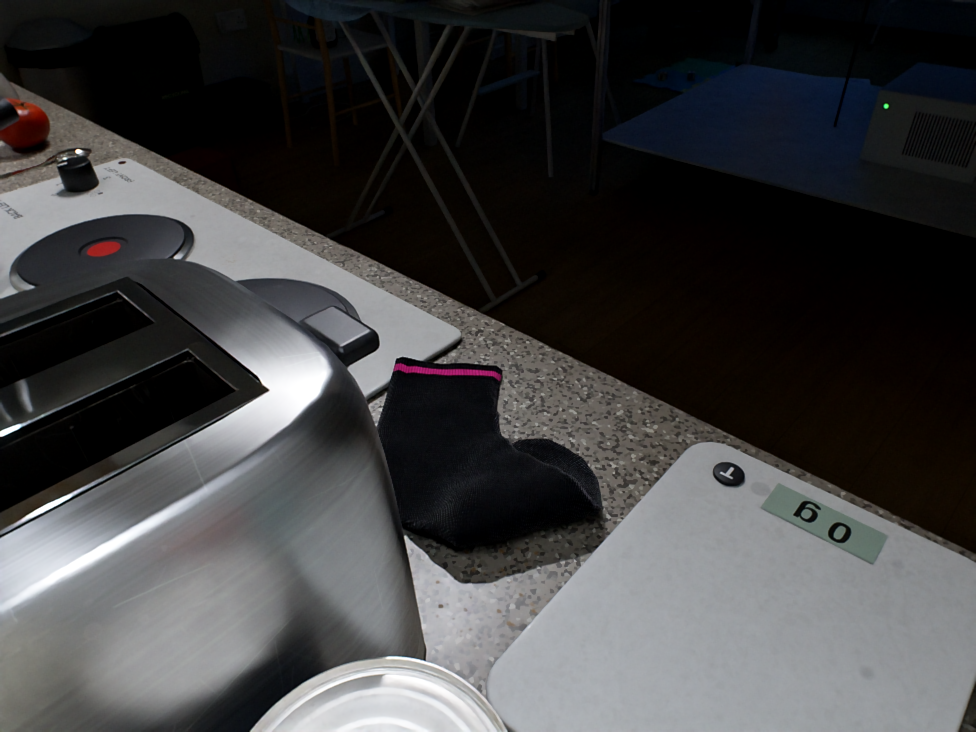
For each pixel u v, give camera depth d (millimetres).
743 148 2667
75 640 179
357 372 535
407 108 2153
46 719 181
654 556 382
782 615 353
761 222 2690
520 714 318
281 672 239
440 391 512
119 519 187
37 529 185
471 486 418
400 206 2887
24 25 2800
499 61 4497
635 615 355
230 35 3587
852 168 2494
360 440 239
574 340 2129
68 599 176
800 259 2466
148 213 760
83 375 235
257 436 211
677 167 3118
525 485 412
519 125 3586
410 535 421
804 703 319
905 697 320
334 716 227
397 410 497
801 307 2234
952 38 4576
